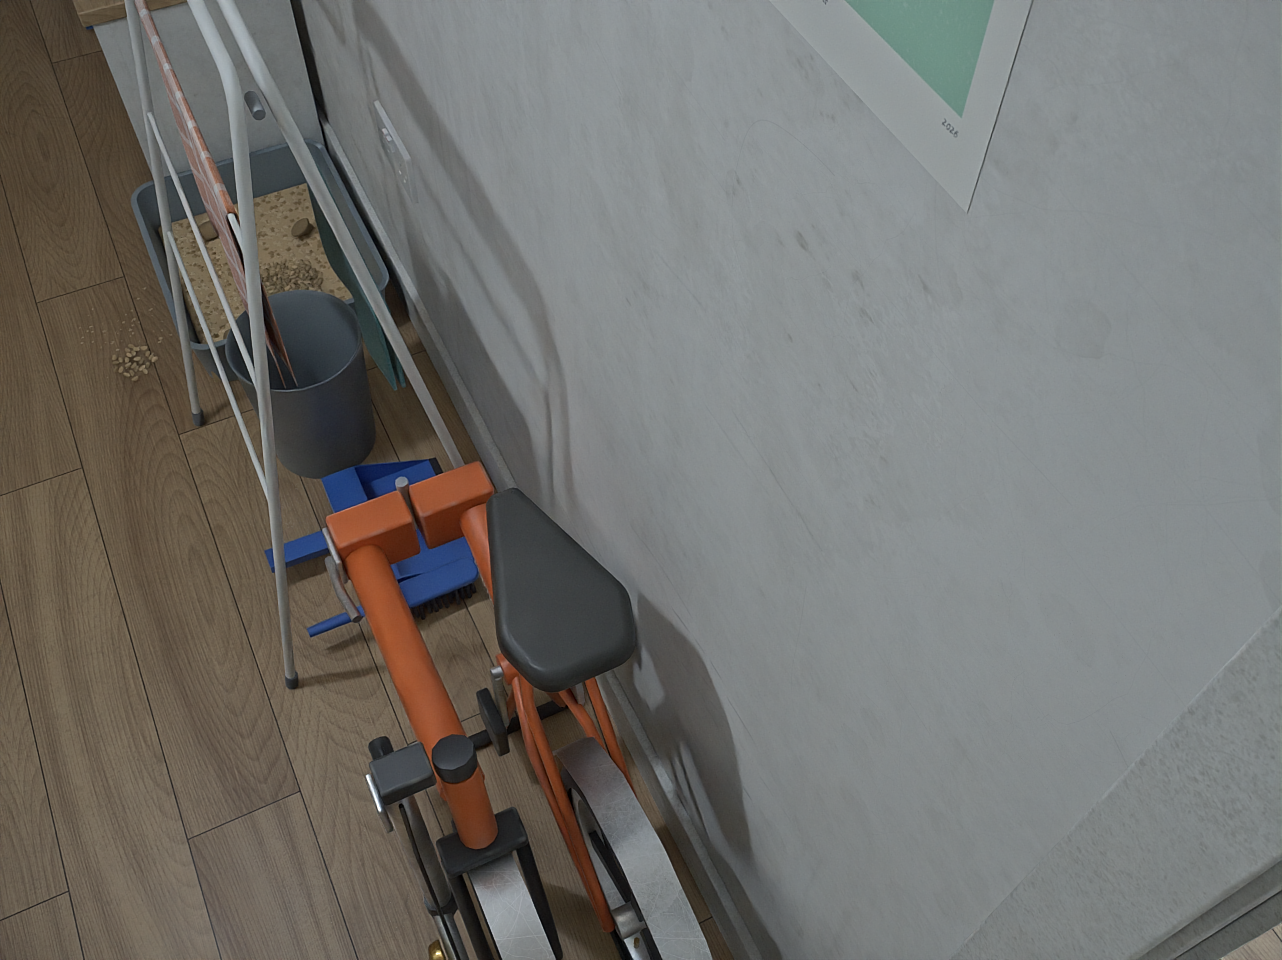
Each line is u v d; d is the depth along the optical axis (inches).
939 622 29.32
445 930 54.55
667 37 31.62
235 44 84.93
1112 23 17.51
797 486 34.40
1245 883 21.17
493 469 77.95
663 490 46.72
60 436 81.43
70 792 67.65
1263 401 17.45
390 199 80.80
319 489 79.50
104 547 76.64
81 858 65.61
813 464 32.83
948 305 24.03
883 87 23.36
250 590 75.14
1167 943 25.00
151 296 88.74
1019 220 21.05
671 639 53.86
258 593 75.03
